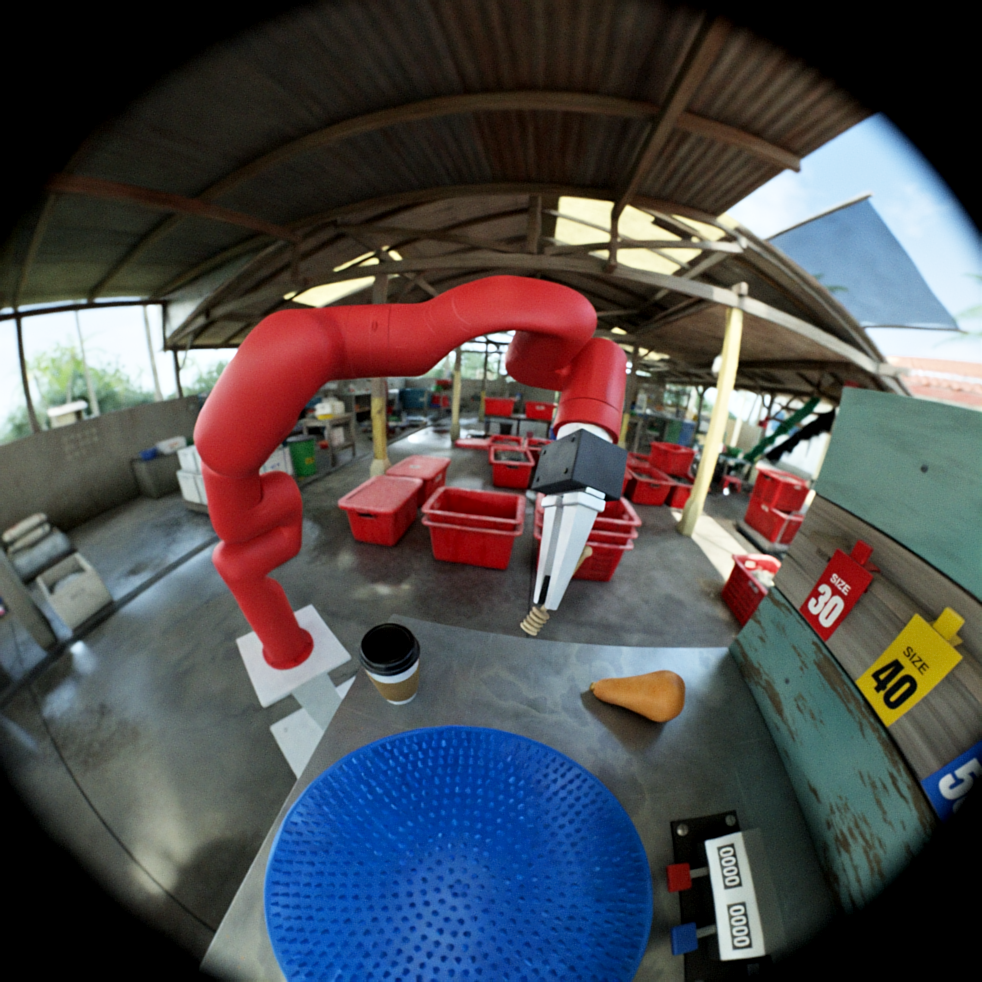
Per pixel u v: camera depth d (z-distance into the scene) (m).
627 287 3.485
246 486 0.321
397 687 0.266
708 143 0.552
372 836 0.133
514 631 1.395
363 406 7.089
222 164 0.602
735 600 1.464
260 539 0.420
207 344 2.922
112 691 0.560
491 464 3.993
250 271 1.969
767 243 1.207
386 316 0.240
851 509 0.194
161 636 0.932
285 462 2.831
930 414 0.090
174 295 1.977
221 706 0.758
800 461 5.849
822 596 0.181
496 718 0.294
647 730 0.268
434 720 0.285
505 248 1.724
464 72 0.402
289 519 0.437
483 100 0.540
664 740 0.252
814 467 5.310
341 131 0.629
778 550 2.030
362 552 1.922
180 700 0.700
